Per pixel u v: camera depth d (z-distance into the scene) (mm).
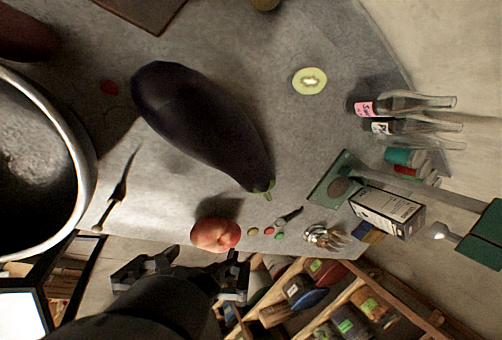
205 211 362
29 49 135
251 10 236
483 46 185
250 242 456
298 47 292
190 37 225
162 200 315
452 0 156
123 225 303
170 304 111
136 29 195
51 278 877
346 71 352
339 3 218
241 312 1450
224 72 265
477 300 733
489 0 143
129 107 235
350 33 268
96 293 1205
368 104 330
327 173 449
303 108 351
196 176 322
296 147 386
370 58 305
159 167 289
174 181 309
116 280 156
